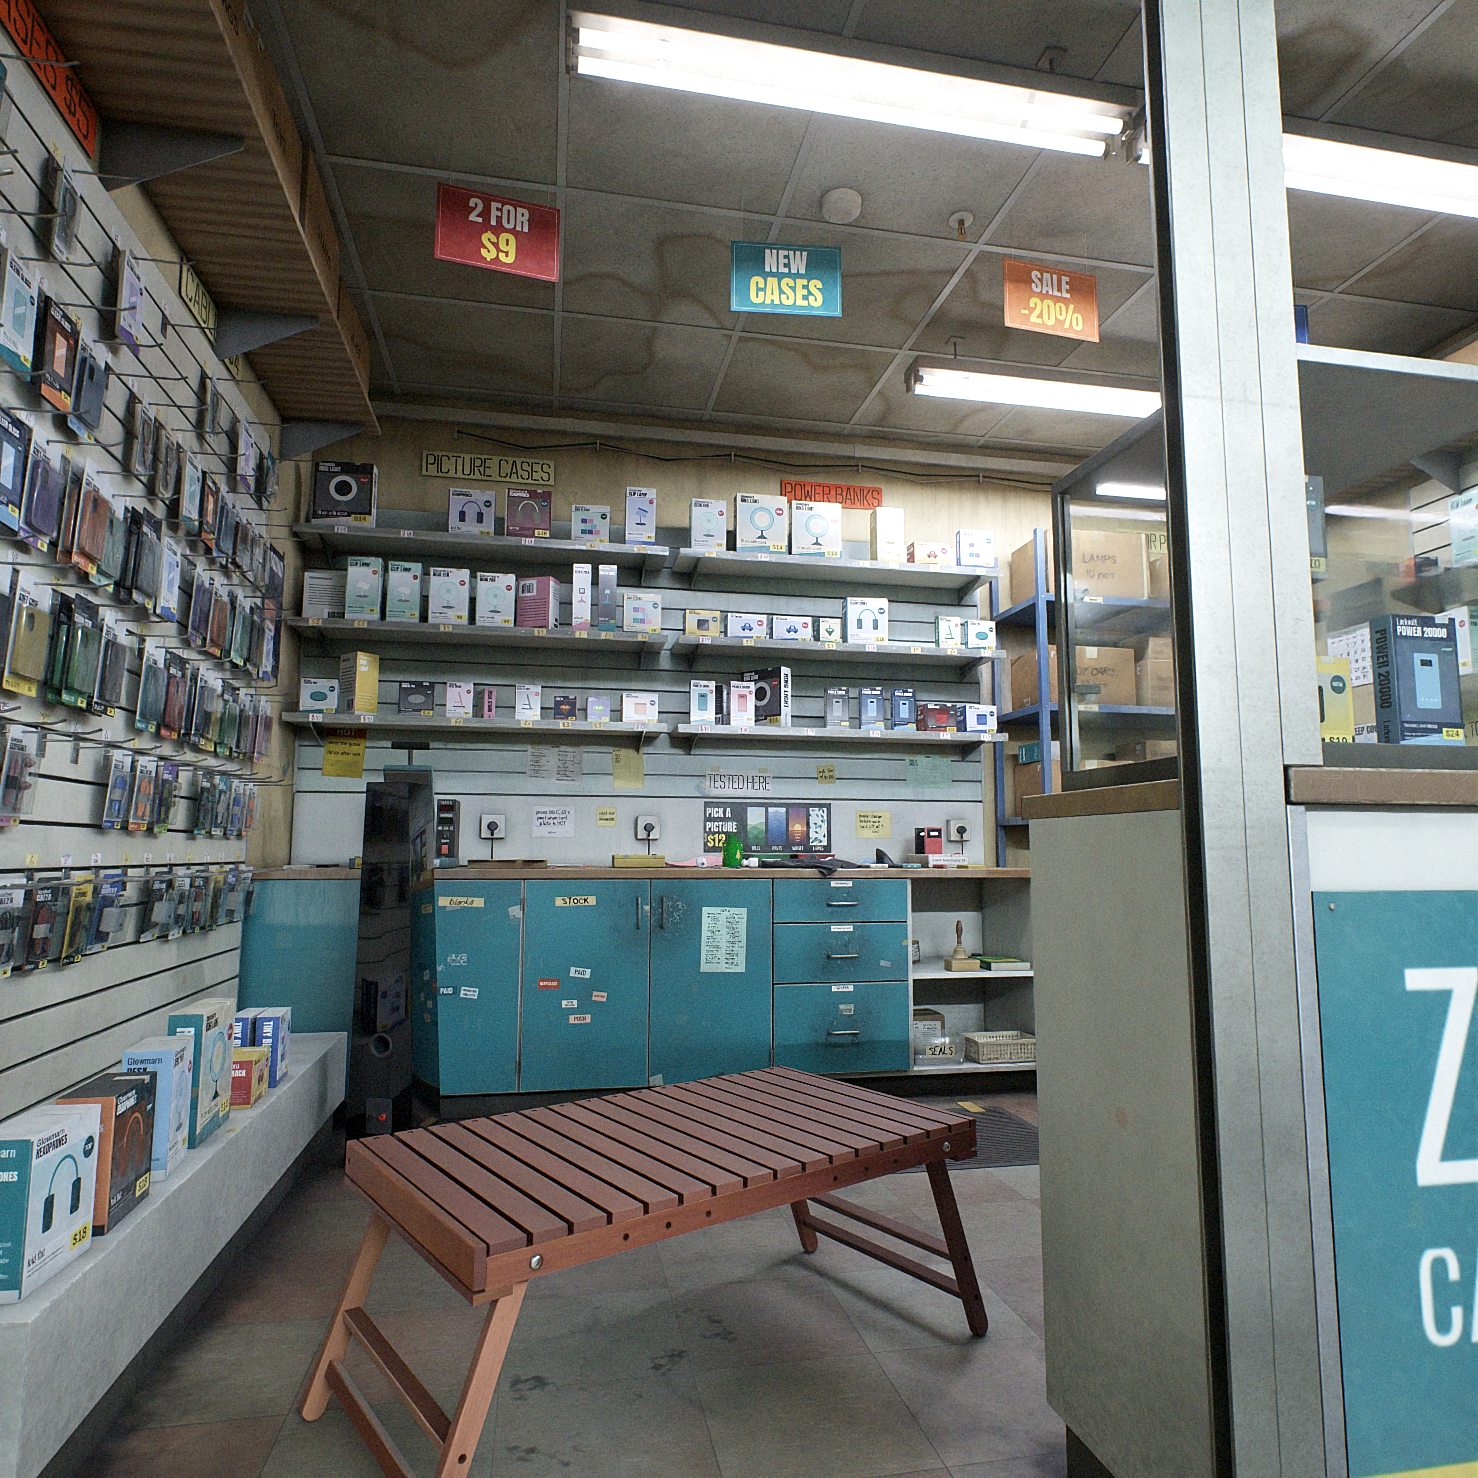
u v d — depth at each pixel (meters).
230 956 2.747
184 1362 1.566
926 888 3.894
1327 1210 0.886
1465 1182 0.921
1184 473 0.928
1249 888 0.891
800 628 3.666
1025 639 4.120
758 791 3.794
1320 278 2.939
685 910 3.151
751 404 3.777
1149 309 3.109
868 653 3.770
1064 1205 1.287
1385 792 0.934
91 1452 1.328
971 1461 1.317
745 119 2.309
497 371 3.524
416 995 2.524
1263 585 0.930
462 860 3.550
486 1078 2.974
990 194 2.569
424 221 2.686
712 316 3.158
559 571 3.732
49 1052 1.768
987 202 2.601
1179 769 0.925
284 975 2.892
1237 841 0.894
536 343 3.329
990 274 2.924
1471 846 0.971
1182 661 0.935
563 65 2.149
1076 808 1.282
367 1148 1.484
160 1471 1.290
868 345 3.333
